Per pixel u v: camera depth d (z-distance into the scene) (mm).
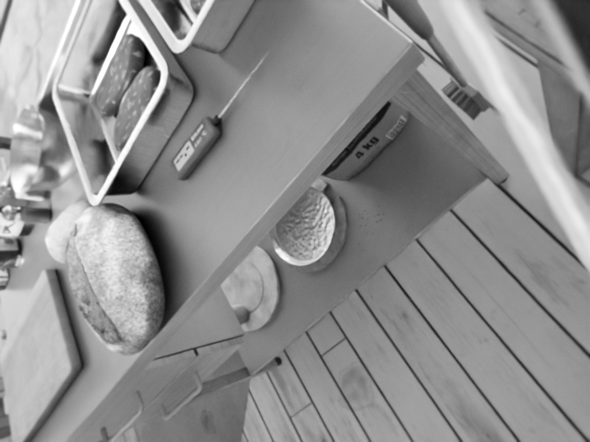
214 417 1743
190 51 549
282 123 428
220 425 1714
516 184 1036
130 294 503
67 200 797
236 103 479
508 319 1030
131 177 579
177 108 524
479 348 1070
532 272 1001
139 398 751
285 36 433
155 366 711
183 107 530
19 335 865
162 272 560
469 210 1108
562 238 965
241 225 460
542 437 970
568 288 952
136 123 584
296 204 1244
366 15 367
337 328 1365
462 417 1088
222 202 484
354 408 1303
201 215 510
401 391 1204
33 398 788
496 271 1055
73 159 734
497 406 1035
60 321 737
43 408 752
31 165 796
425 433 1150
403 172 1036
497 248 1056
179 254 536
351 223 1129
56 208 832
